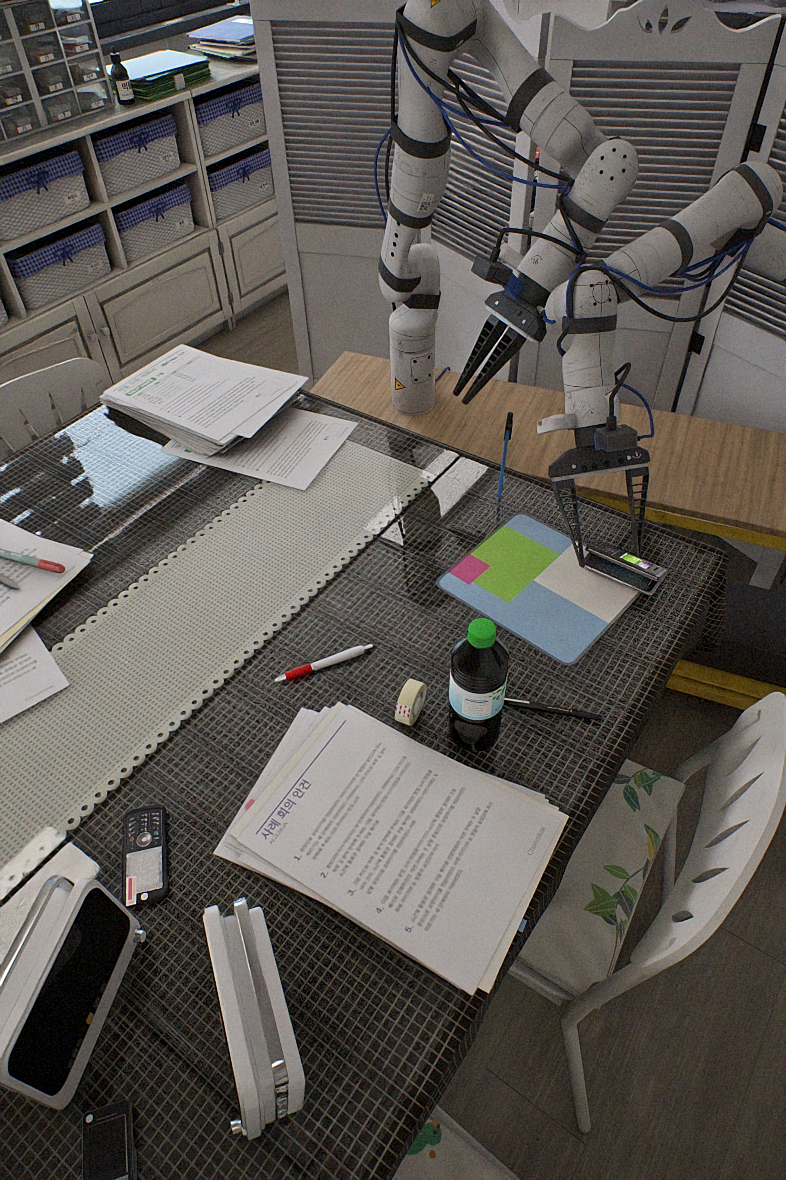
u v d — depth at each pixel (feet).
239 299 10.172
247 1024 2.121
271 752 3.117
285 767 3.007
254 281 10.262
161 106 8.124
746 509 4.547
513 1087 4.314
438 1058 2.349
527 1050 4.435
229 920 2.320
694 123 5.076
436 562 3.838
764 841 2.600
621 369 3.505
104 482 4.363
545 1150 4.118
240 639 3.525
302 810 2.873
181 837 2.878
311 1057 2.373
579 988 3.215
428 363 5.075
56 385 4.952
